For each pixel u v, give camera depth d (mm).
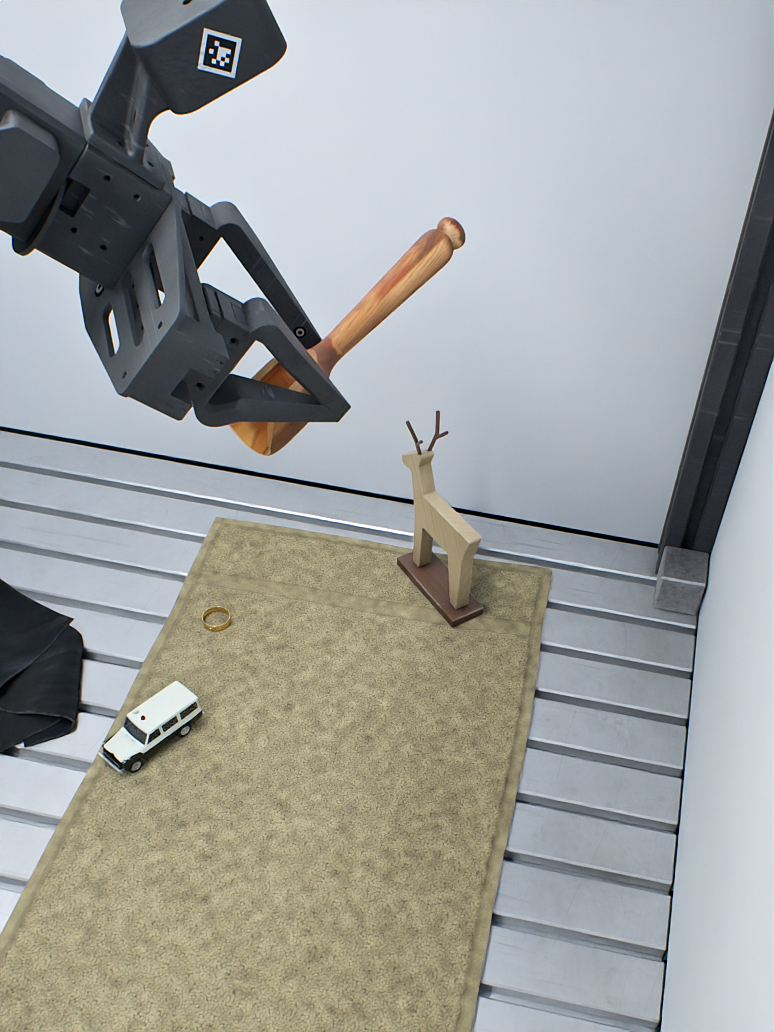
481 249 718
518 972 628
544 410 807
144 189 376
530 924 655
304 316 481
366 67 644
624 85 621
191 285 390
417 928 639
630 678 786
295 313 478
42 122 349
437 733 737
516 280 730
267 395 438
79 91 693
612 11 593
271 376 481
